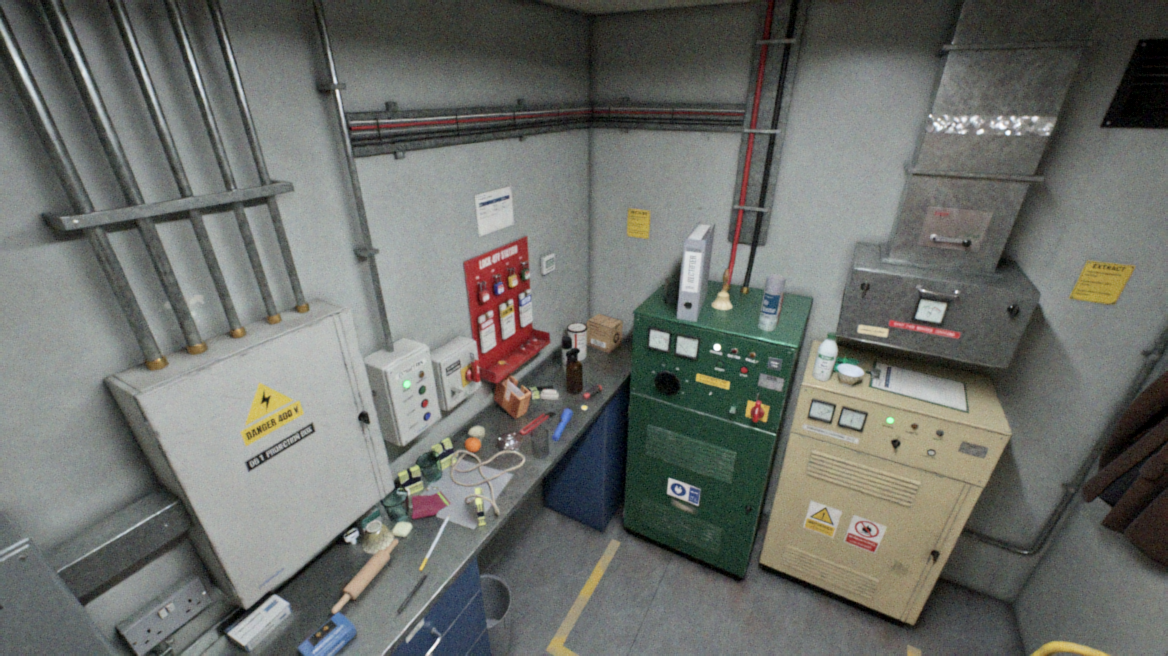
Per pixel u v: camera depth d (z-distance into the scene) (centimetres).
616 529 256.0
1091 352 169.1
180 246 95.5
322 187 118.3
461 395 170.7
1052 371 176.7
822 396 181.6
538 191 199.7
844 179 184.3
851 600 216.0
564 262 231.7
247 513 106.1
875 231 186.2
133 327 87.7
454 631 142.6
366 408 128.8
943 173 148.8
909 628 208.7
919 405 169.4
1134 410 141.7
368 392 128.2
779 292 169.6
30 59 73.6
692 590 224.7
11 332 78.0
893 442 174.9
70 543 87.9
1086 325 166.8
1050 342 173.6
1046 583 196.4
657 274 239.0
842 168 183.2
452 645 143.3
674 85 200.3
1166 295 154.2
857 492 190.4
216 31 89.4
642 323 193.4
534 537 251.5
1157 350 158.7
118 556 90.1
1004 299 145.9
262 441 105.5
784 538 216.6
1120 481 145.4
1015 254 168.5
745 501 204.0
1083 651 108.0
